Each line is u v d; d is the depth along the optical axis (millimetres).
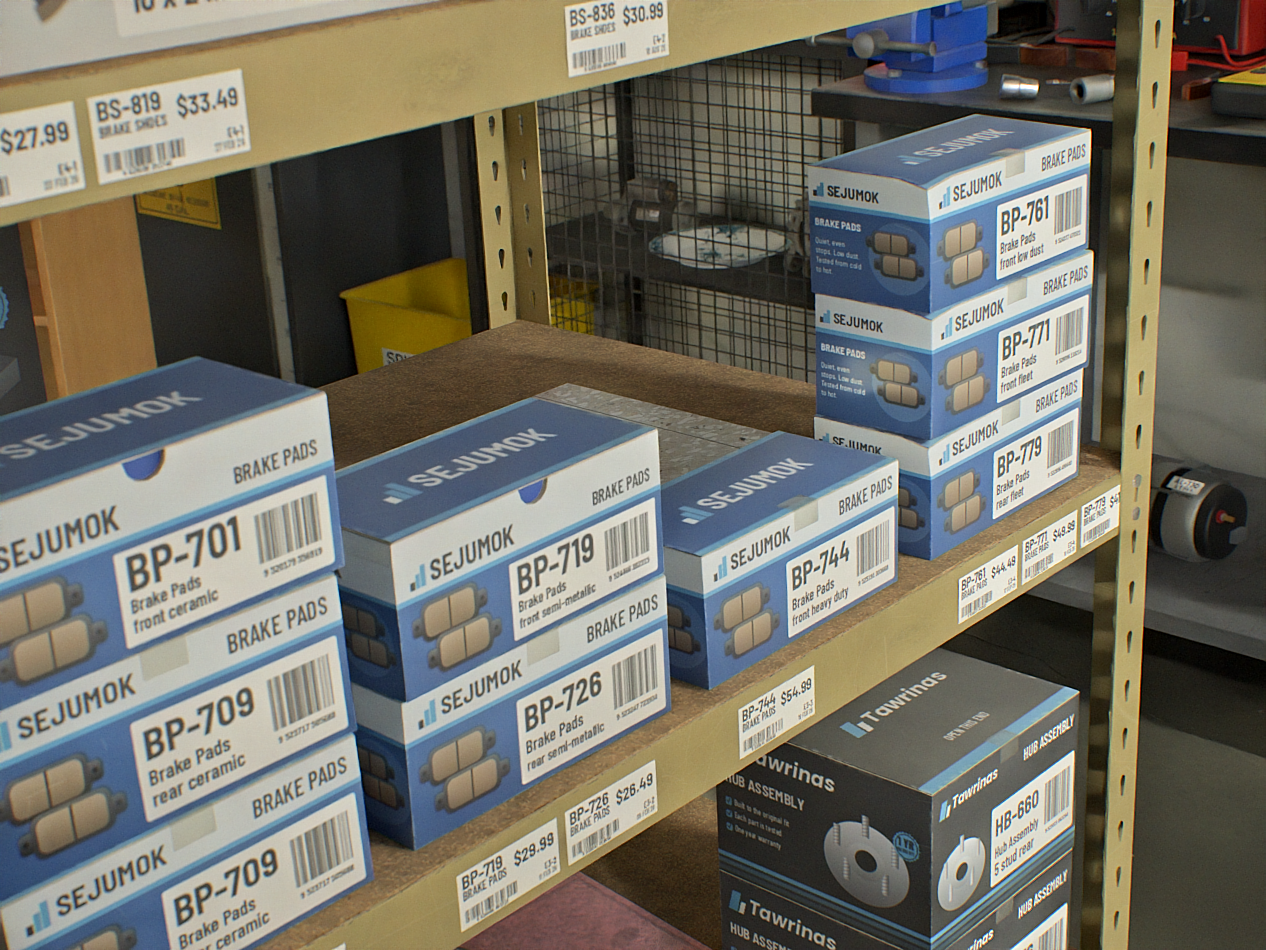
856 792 1298
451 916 915
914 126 2623
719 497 1103
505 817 941
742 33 938
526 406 1022
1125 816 1438
